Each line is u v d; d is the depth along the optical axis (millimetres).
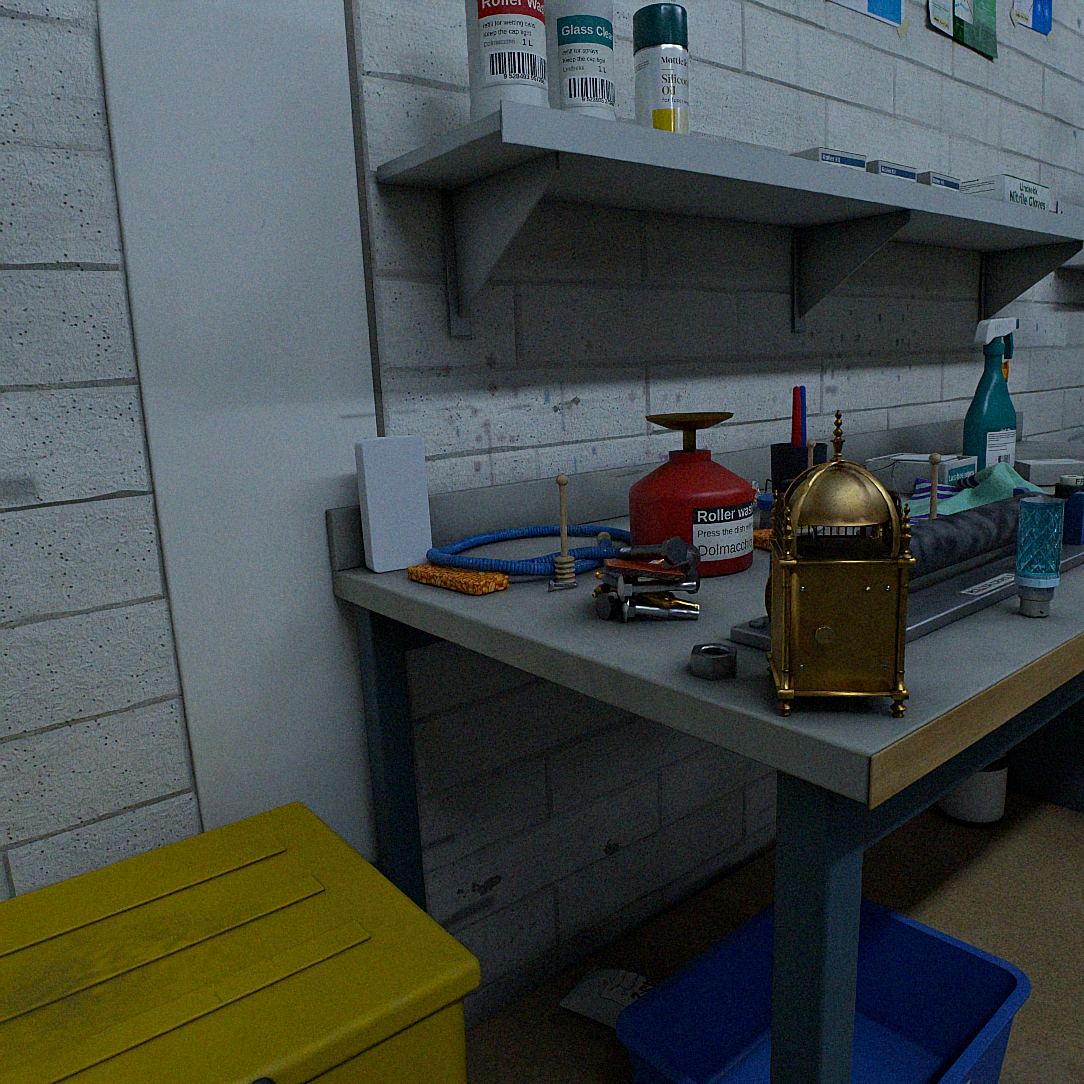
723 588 815
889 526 519
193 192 840
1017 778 1719
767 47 1340
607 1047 1123
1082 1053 1056
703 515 843
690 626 701
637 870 1400
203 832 938
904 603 487
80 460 813
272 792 977
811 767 491
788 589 497
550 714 1235
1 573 784
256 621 940
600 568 923
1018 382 2049
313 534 968
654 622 717
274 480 932
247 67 855
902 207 1193
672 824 1444
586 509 1194
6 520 781
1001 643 619
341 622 1004
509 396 1118
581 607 774
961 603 683
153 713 888
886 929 1104
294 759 989
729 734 537
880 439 1644
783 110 1383
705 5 1245
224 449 894
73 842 853
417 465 955
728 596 786
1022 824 1601
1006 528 777
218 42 834
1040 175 1996
